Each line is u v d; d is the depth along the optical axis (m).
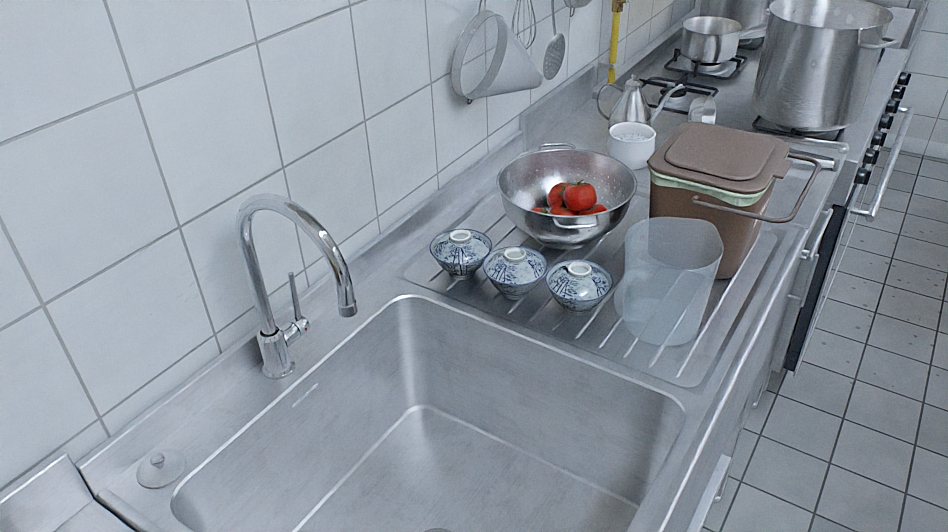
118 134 0.872
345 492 1.314
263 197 0.937
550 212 1.457
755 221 1.299
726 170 1.242
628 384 1.144
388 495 1.306
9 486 0.887
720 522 1.933
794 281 2.000
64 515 0.952
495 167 1.685
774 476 2.047
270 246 1.153
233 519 1.113
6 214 0.789
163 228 0.969
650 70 2.270
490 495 1.299
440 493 1.306
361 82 1.219
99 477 0.984
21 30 0.746
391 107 1.309
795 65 1.723
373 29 1.204
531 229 1.368
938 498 1.971
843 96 1.730
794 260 1.384
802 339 2.099
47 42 0.771
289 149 1.123
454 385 1.403
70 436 0.944
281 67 1.059
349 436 1.321
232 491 1.094
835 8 1.851
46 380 0.890
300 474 1.226
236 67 0.990
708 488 1.788
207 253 1.047
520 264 1.272
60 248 0.854
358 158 1.273
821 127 1.776
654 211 1.337
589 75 1.983
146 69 0.878
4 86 0.748
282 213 0.922
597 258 1.417
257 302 1.085
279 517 1.209
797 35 1.689
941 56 3.317
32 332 0.856
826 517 1.934
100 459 0.977
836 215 1.853
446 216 1.551
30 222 0.814
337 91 1.176
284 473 1.189
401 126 1.352
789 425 2.197
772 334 1.558
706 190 1.245
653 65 2.304
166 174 0.947
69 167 0.833
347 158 1.248
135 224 0.930
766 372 2.126
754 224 1.303
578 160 1.535
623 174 1.465
